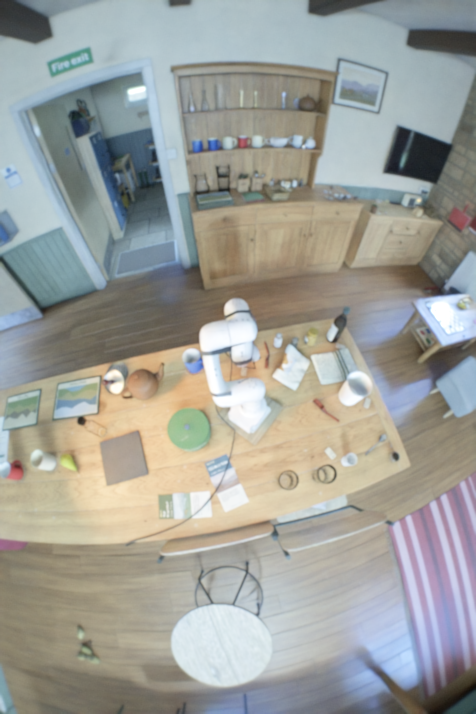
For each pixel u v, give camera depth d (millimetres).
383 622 945
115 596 1102
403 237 2273
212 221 1773
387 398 1801
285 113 1364
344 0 402
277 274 2442
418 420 1685
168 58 885
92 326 2272
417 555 1159
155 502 824
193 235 2309
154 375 1011
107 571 1192
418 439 1606
